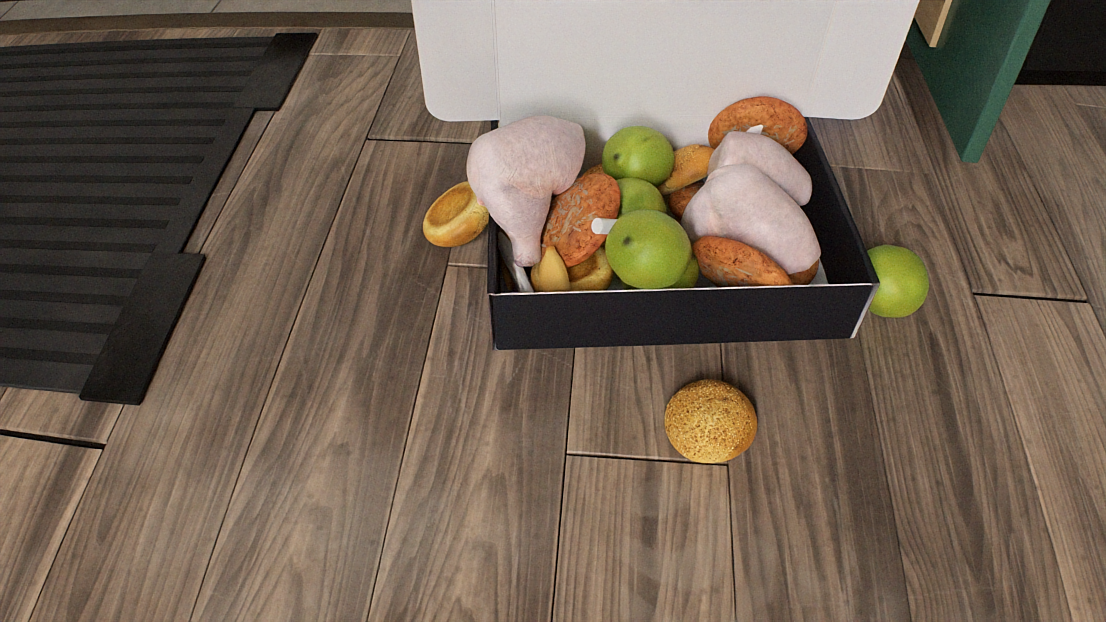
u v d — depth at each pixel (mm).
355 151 881
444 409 652
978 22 647
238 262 766
